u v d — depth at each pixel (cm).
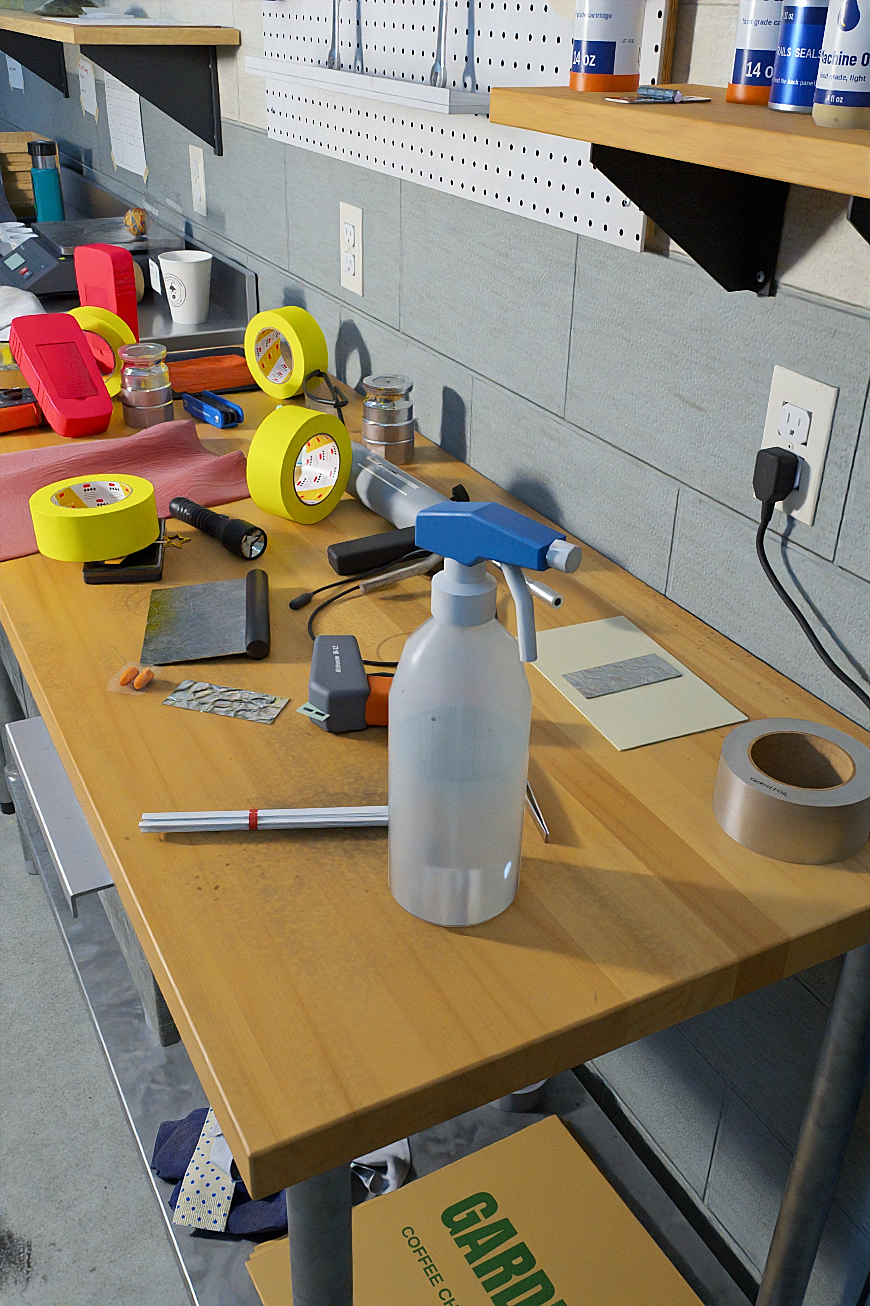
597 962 74.1
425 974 72.9
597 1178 136.4
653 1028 73.6
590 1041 71.1
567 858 82.9
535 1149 139.6
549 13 112.4
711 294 104.4
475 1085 67.7
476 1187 135.1
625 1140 151.9
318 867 81.5
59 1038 183.6
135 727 96.2
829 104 69.2
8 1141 167.2
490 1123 145.2
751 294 100.0
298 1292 77.8
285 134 174.7
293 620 112.9
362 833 84.9
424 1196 133.9
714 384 106.5
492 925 76.9
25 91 343.5
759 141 68.3
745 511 106.4
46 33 192.1
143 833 84.3
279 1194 133.6
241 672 104.2
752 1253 131.1
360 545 121.5
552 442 132.5
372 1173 136.9
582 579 122.1
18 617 112.2
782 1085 119.6
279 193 188.2
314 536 130.1
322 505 133.4
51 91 314.2
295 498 129.0
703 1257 130.5
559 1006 70.9
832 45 68.1
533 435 135.7
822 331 93.9
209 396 165.4
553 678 104.2
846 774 86.1
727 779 84.7
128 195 268.1
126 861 81.6
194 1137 138.8
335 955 74.2
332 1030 68.9
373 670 105.0
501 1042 68.4
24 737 112.2
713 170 92.8
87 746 93.7
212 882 79.9
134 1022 158.0
